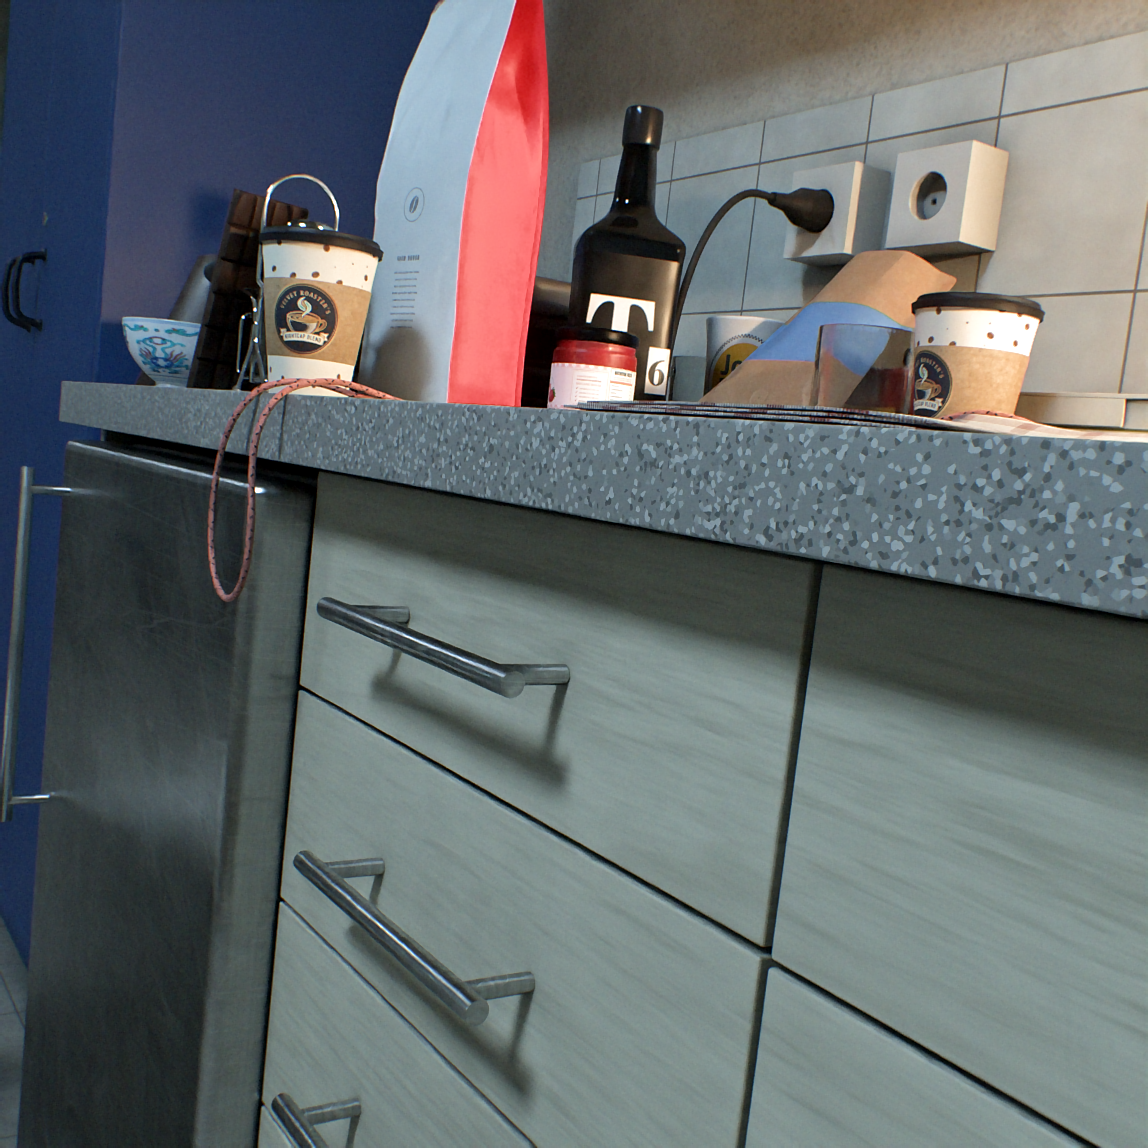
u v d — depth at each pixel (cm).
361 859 69.6
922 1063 38.6
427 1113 64.9
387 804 70.0
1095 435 59.1
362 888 72.3
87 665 111.9
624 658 52.1
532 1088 56.7
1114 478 29.5
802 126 125.0
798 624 43.7
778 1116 43.7
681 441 43.0
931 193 107.5
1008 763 36.4
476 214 90.3
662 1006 49.2
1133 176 95.0
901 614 39.9
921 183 107.0
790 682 43.9
